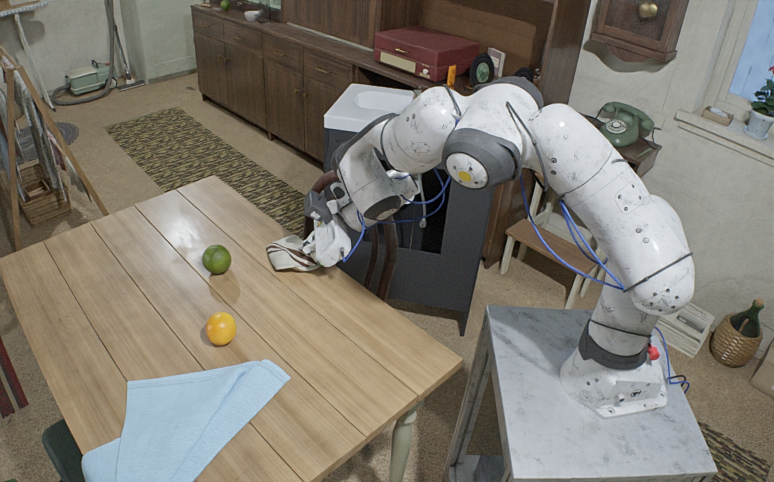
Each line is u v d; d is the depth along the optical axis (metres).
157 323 1.091
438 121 0.808
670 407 0.949
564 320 1.141
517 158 0.730
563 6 1.921
